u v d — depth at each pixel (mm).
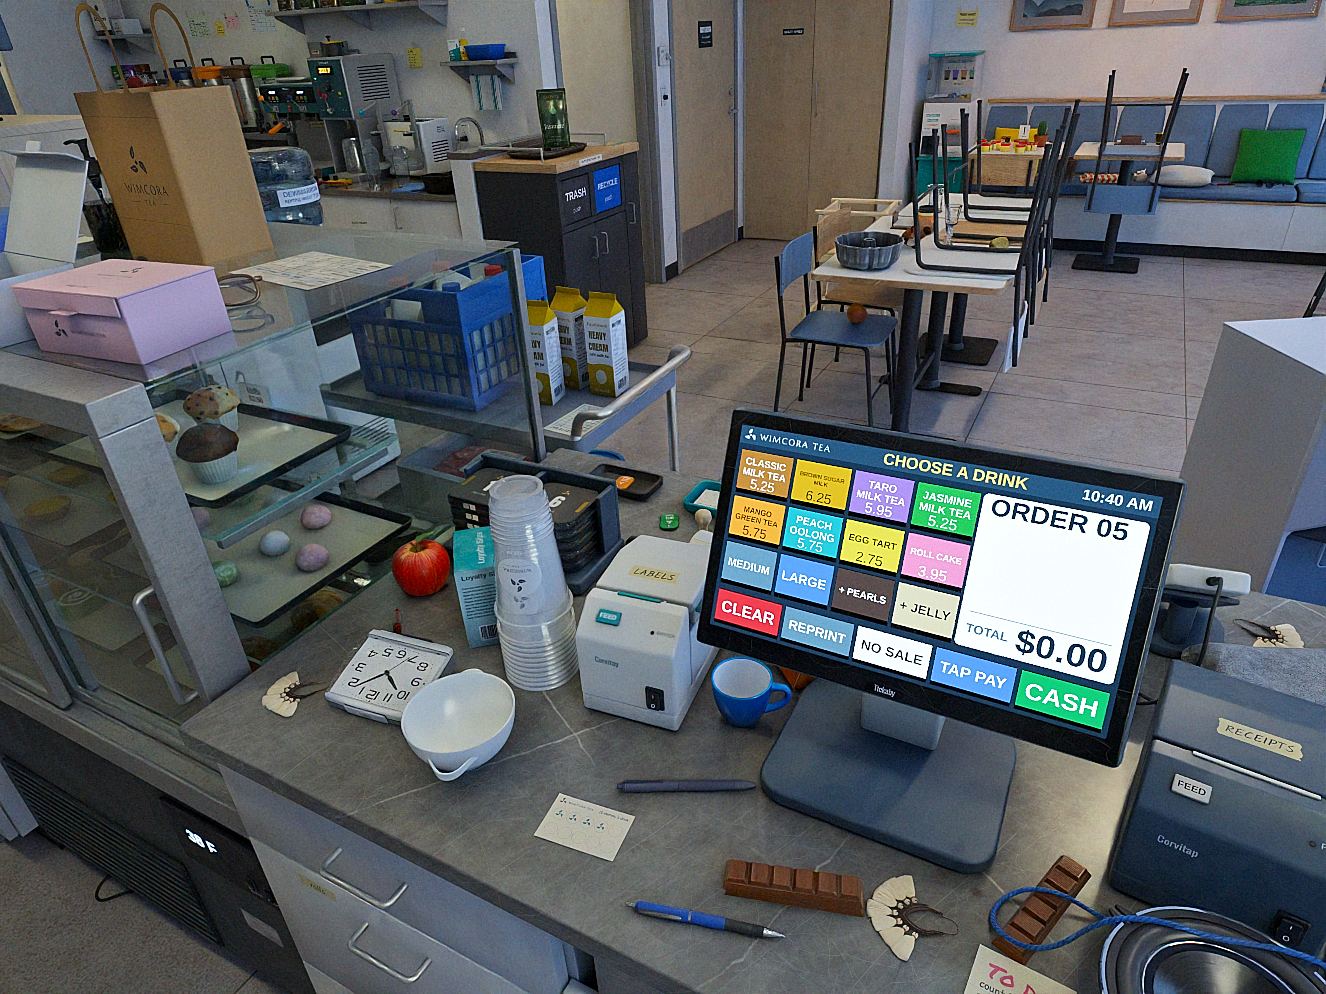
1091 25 5795
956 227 3659
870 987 679
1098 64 5899
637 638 891
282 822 1007
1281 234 5459
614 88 5439
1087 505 655
